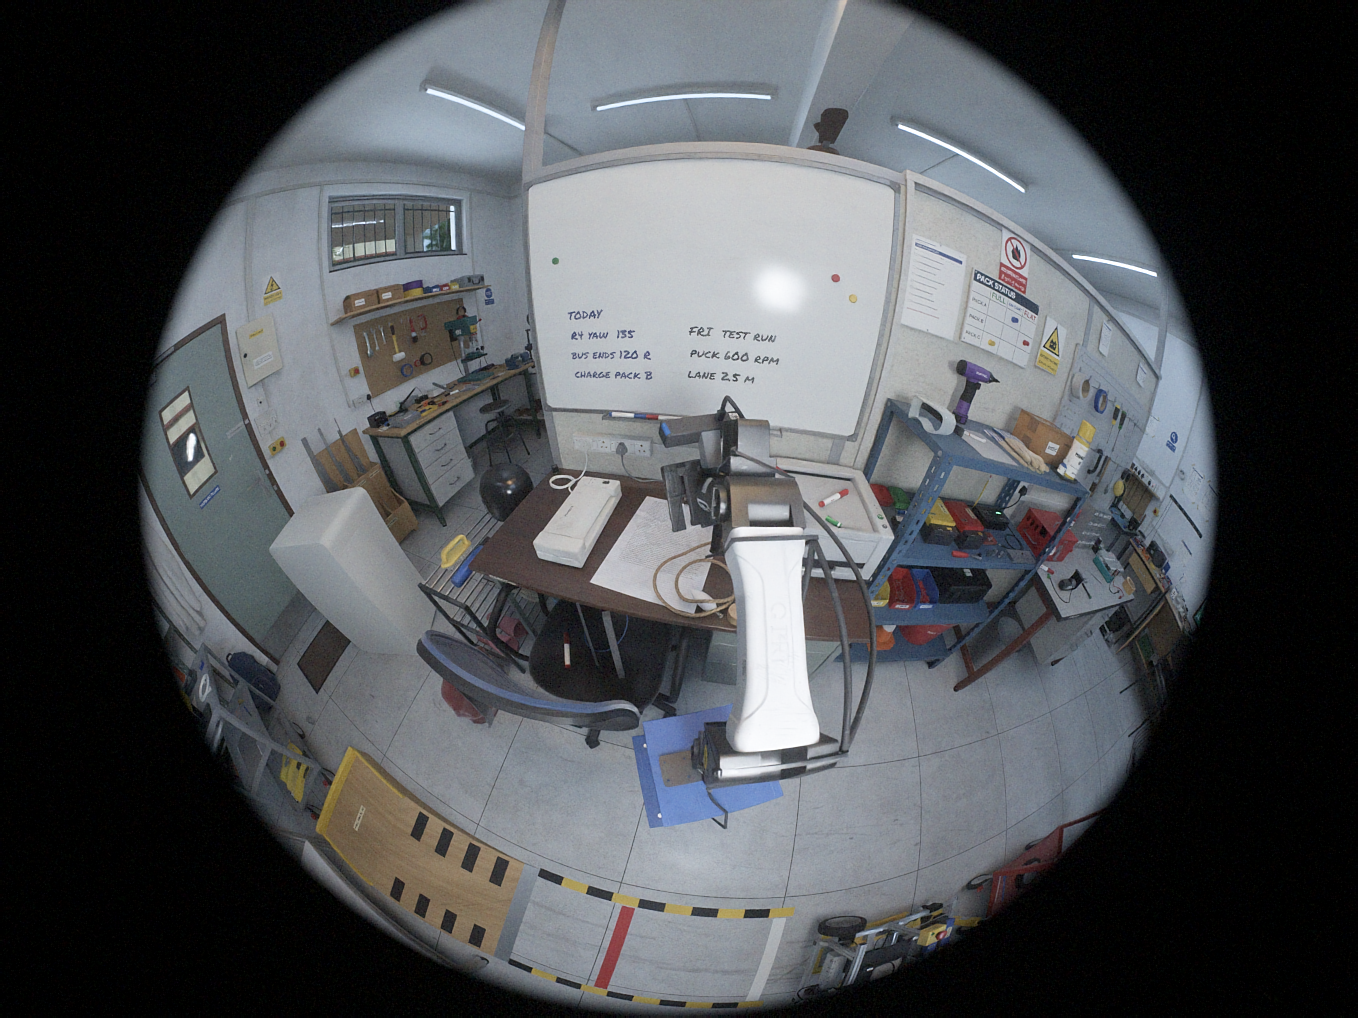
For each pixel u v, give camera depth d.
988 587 0.848
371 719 0.756
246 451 0.604
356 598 0.821
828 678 1.194
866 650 1.155
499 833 0.549
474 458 2.831
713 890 0.443
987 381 0.622
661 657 0.926
